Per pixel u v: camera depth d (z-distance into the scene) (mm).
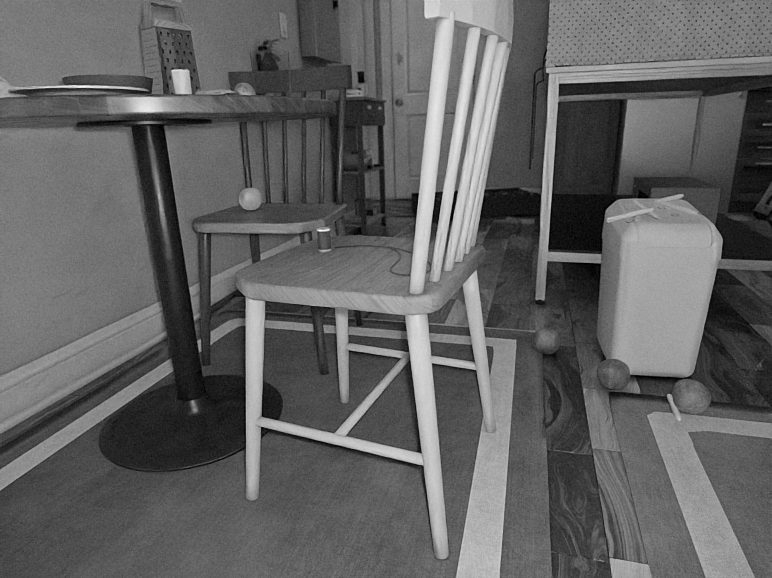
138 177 1655
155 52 1142
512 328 1780
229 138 2132
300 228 1355
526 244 3012
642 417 1217
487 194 4124
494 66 798
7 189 1242
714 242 1246
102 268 1536
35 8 1282
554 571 808
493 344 1649
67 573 825
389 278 827
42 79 1313
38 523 934
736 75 1598
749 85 2301
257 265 932
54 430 1233
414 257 728
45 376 1356
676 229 1274
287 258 977
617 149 3829
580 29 1650
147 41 1153
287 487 1014
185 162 1873
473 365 1126
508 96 4451
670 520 899
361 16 4588
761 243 1920
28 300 1312
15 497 1004
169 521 933
